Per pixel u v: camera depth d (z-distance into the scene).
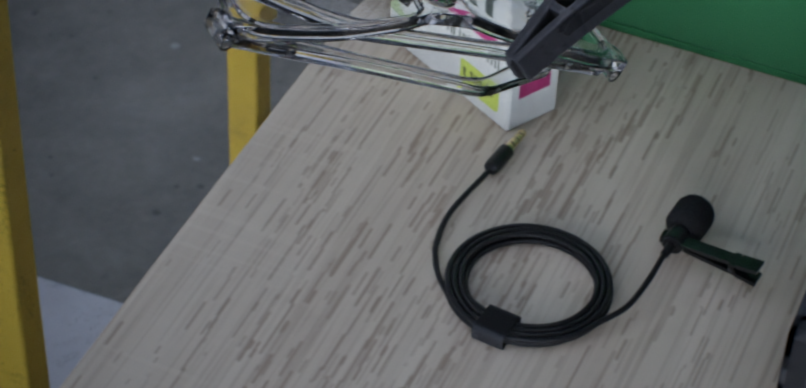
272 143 0.822
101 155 2.265
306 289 0.762
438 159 0.820
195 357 0.733
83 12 2.455
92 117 2.312
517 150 0.827
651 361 0.744
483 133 0.834
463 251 0.774
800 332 0.674
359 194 0.803
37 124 2.298
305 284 0.764
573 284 0.772
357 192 0.803
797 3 0.845
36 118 2.306
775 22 0.855
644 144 0.834
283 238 0.782
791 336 0.675
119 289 2.112
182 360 0.732
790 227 0.802
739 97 0.860
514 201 0.804
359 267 0.772
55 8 2.459
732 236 0.796
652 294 0.770
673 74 0.869
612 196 0.810
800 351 0.677
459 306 0.752
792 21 0.851
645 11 0.877
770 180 0.822
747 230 0.799
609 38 0.885
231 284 0.762
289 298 0.758
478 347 0.745
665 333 0.755
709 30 0.870
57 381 1.672
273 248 0.777
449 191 0.807
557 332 0.745
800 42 0.856
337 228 0.788
